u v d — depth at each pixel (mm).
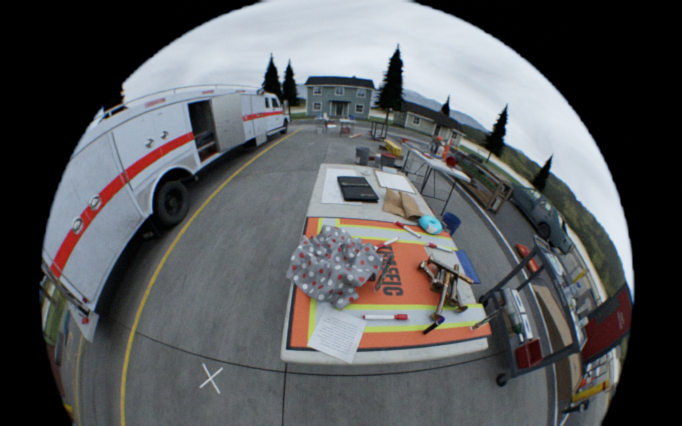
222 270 1357
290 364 1007
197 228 1693
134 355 779
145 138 498
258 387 904
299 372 985
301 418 829
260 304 1213
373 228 593
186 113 855
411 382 972
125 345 788
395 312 421
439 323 329
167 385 759
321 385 951
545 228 2639
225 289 1257
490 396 855
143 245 1553
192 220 1799
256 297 1241
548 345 1032
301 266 437
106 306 912
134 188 715
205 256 1440
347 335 383
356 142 4492
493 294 1119
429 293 459
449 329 400
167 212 1560
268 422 790
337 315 409
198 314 1115
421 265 479
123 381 586
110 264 633
